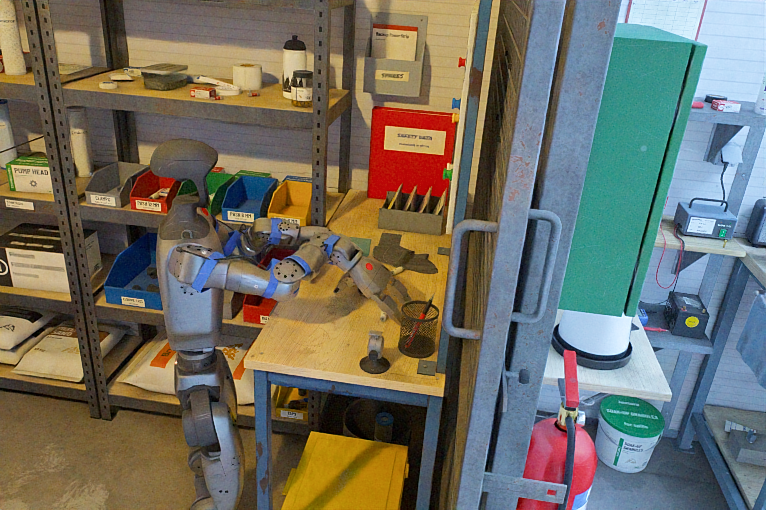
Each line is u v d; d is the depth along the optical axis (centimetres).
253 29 213.0
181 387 148.2
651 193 86.3
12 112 239.4
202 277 124.9
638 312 217.4
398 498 176.8
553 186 77.1
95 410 240.9
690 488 229.3
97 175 209.2
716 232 197.8
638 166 85.0
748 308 227.1
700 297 227.8
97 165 243.2
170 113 187.0
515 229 66.5
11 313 257.9
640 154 84.3
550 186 77.2
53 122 194.3
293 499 174.1
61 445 228.7
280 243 158.6
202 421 143.9
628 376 135.9
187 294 134.7
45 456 223.4
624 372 137.2
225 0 171.2
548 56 59.0
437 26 203.7
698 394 236.6
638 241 89.3
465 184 111.8
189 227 134.3
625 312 94.4
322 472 183.4
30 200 206.8
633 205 87.3
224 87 201.1
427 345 132.8
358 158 226.1
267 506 147.8
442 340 125.7
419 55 208.0
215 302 138.3
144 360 242.7
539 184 80.0
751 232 207.8
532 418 91.7
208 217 152.3
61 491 209.6
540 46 58.8
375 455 191.1
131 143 236.4
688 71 79.5
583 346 137.7
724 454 217.9
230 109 183.7
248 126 227.4
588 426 257.1
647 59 79.4
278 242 158.2
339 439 197.1
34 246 223.9
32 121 239.6
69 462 221.5
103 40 222.4
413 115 208.5
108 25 217.0
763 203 203.8
